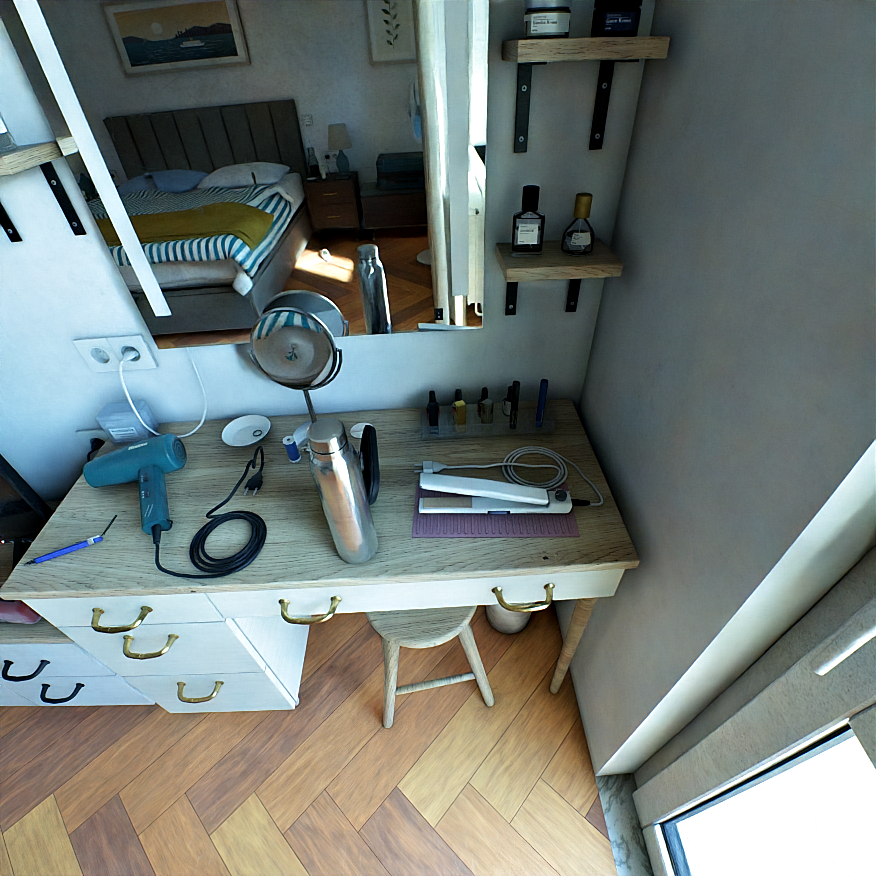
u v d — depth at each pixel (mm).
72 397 1041
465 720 1255
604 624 1023
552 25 565
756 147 458
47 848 1053
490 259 872
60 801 1129
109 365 979
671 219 638
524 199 730
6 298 874
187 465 981
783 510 459
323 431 612
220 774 1175
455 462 953
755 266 477
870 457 365
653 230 693
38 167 726
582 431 1008
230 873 1020
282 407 1089
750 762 638
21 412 1063
